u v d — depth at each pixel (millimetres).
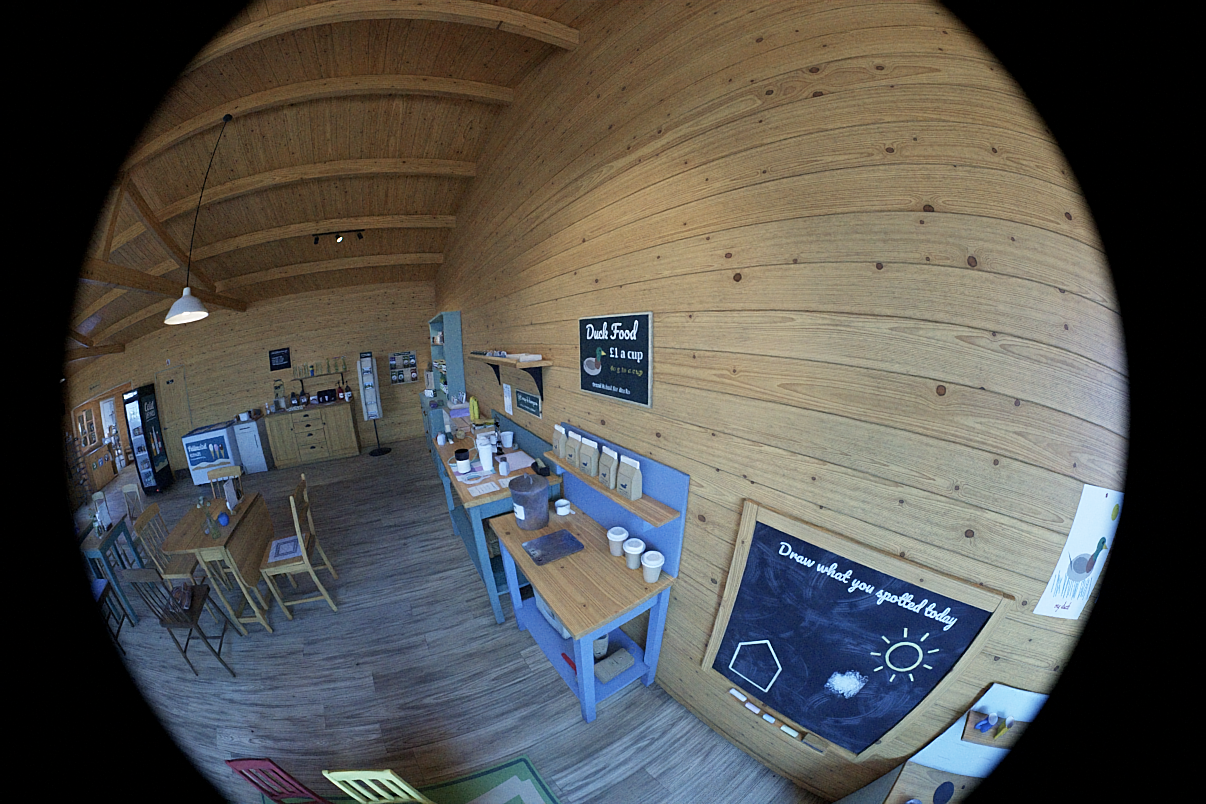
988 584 241
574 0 669
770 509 732
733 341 781
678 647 1109
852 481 559
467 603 1801
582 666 906
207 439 2473
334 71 791
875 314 473
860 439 538
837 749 436
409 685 1112
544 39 907
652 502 1072
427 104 1548
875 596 482
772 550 733
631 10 652
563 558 1196
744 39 432
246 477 3055
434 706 1027
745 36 424
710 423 885
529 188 1591
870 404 512
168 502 1671
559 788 695
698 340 875
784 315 650
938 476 387
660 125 788
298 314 3655
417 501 3097
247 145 867
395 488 3350
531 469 1817
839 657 535
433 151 2122
